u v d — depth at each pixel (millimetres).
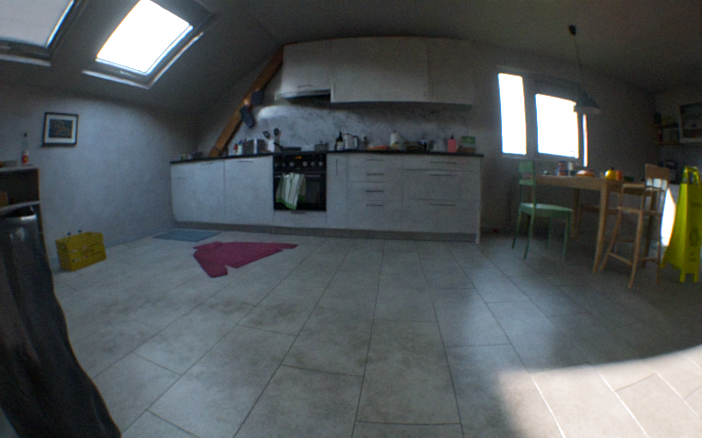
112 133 2060
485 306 1251
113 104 1992
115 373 617
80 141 1668
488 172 2972
